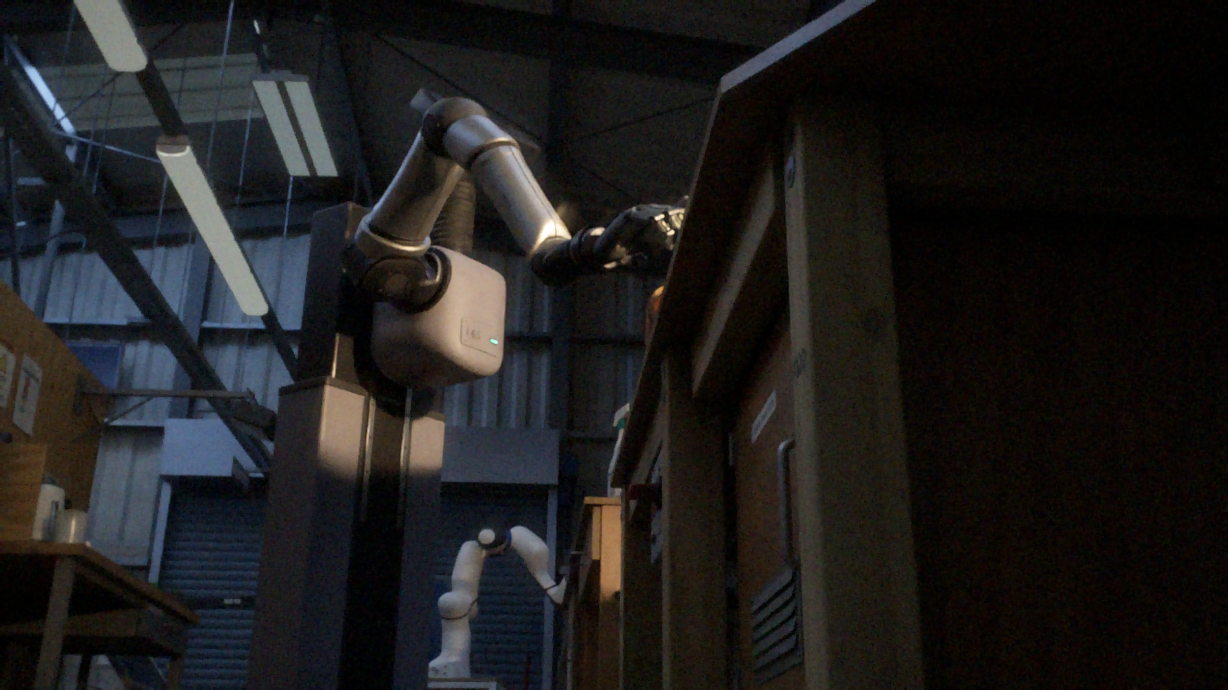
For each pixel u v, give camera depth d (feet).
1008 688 3.351
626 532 7.852
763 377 4.847
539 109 35.278
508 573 36.203
